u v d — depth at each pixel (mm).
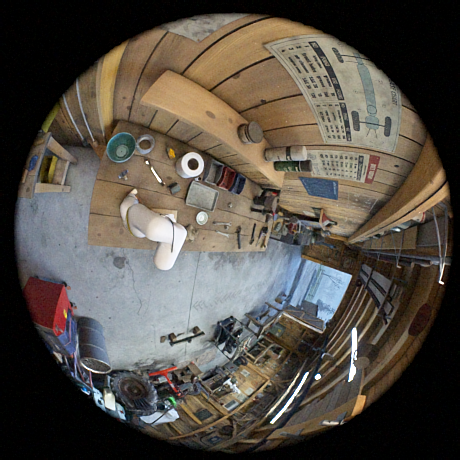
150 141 577
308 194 1165
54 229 520
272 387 3345
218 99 328
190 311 2246
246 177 1231
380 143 207
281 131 459
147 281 1566
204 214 997
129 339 1366
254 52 111
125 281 1329
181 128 568
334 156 464
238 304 3398
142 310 1546
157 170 682
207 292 2449
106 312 1107
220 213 1121
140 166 601
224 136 401
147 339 1632
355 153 358
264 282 4173
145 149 554
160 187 728
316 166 631
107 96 151
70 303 641
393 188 359
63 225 628
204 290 2381
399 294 761
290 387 2711
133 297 1429
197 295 2285
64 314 379
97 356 475
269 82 219
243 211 1316
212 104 323
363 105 126
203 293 2380
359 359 648
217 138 393
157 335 1782
